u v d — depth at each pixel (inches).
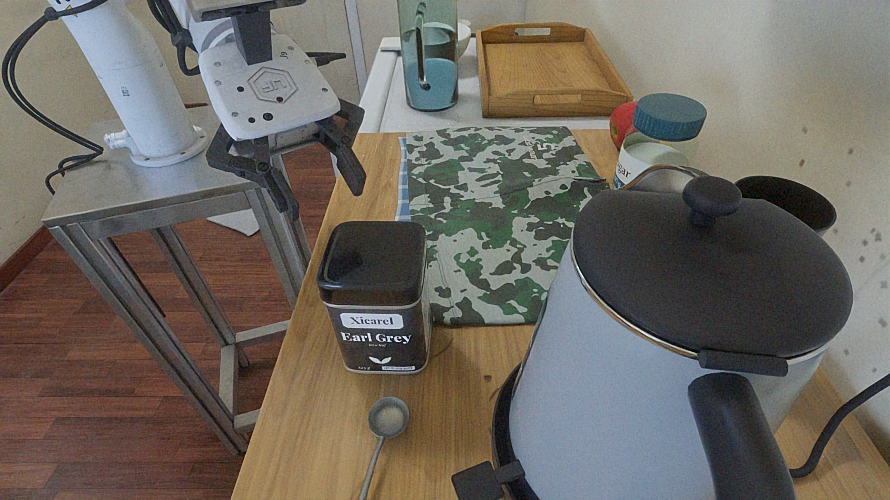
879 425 14.89
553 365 9.71
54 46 75.97
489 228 21.62
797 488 13.28
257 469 14.02
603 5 42.53
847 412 13.40
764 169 20.36
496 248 20.71
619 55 38.46
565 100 32.93
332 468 13.99
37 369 56.54
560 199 23.01
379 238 14.85
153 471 47.21
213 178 28.64
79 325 61.46
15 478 47.00
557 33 41.08
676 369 7.31
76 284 67.08
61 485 46.40
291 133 16.48
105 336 60.02
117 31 25.02
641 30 33.81
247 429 45.46
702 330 6.94
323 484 13.65
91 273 29.07
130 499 45.28
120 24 24.95
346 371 16.47
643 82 33.54
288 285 34.85
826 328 6.95
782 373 6.53
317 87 16.59
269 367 56.01
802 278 7.52
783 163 19.16
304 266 48.08
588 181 23.55
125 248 72.65
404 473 13.83
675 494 9.27
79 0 23.38
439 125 31.38
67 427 50.92
